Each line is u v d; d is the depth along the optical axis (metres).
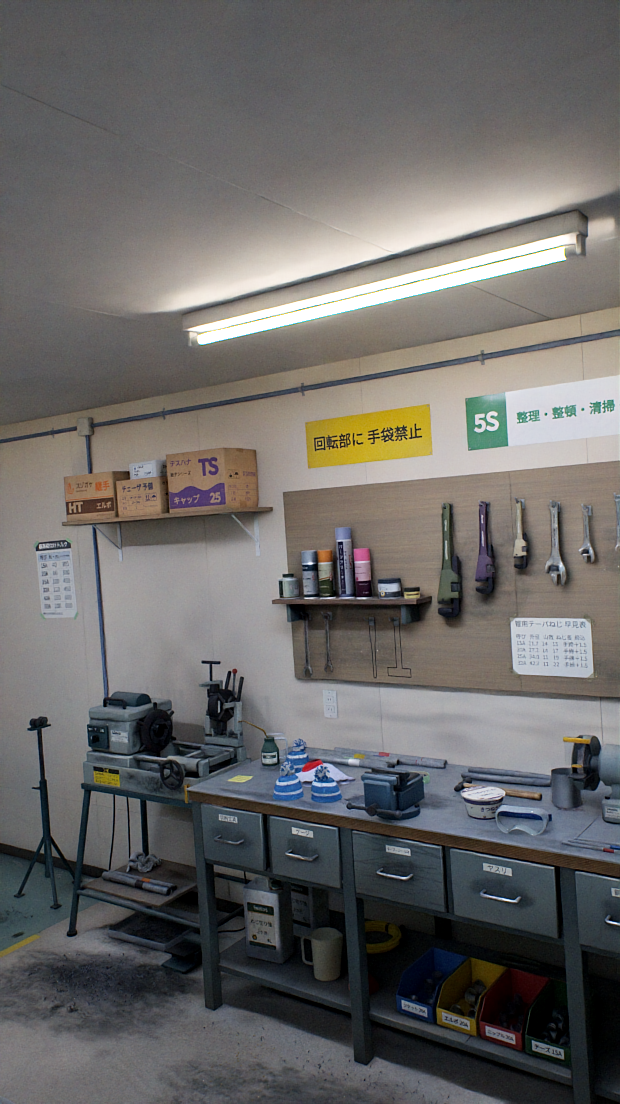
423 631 3.514
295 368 3.791
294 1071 3.000
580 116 1.540
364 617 3.601
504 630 3.314
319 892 3.574
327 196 1.829
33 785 5.077
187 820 4.379
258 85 1.357
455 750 3.491
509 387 3.262
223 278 2.371
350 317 2.915
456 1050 3.059
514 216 2.030
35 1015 3.463
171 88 1.350
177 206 1.832
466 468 3.383
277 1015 3.343
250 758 3.978
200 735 4.290
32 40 1.202
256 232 2.022
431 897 2.796
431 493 3.452
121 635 4.568
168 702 4.180
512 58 1.329
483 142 1.618
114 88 1.340
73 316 2.676
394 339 3.317
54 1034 3.322
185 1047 3.179
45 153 1.548
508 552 3.284
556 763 3.255
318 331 3.094
